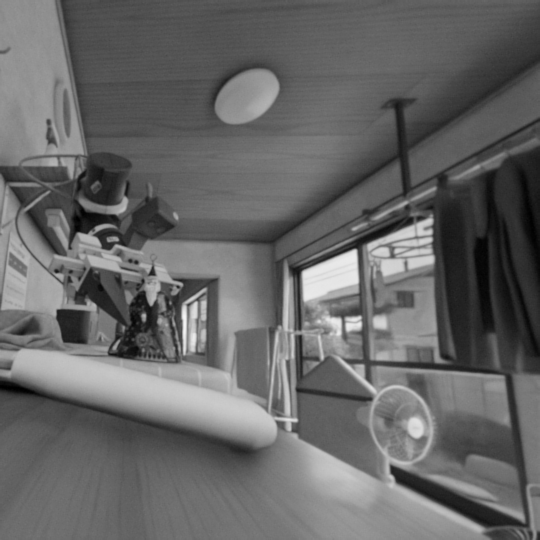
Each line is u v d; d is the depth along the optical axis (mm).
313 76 1544
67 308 627
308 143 2021
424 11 1227
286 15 1280
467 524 1502
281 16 1285
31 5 1004
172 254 3916
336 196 2634
